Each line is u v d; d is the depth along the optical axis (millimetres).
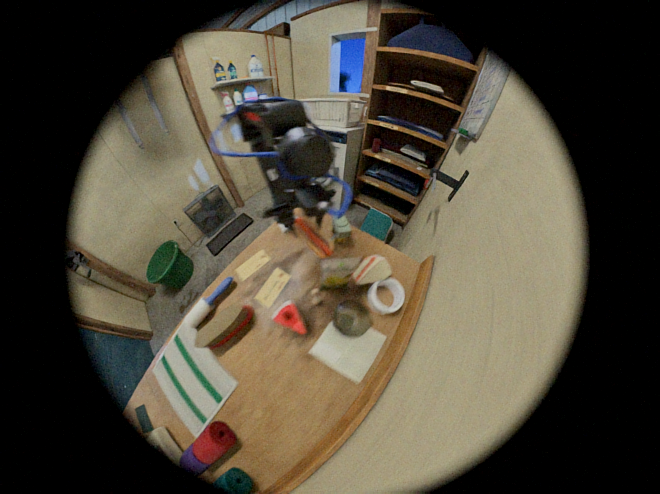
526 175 83
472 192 273
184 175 958
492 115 165
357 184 1564
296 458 132
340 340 325
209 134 887
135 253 745
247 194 1861
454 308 188
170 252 1120
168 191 883
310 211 201
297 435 177
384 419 136
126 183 456
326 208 184
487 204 193
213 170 1225
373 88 656
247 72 702
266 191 2012
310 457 127
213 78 529
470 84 296
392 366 232
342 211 173
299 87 1204
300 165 159
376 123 892
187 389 192
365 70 760
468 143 361
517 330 59
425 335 224
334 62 815
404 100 854
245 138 286
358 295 393
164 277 837
